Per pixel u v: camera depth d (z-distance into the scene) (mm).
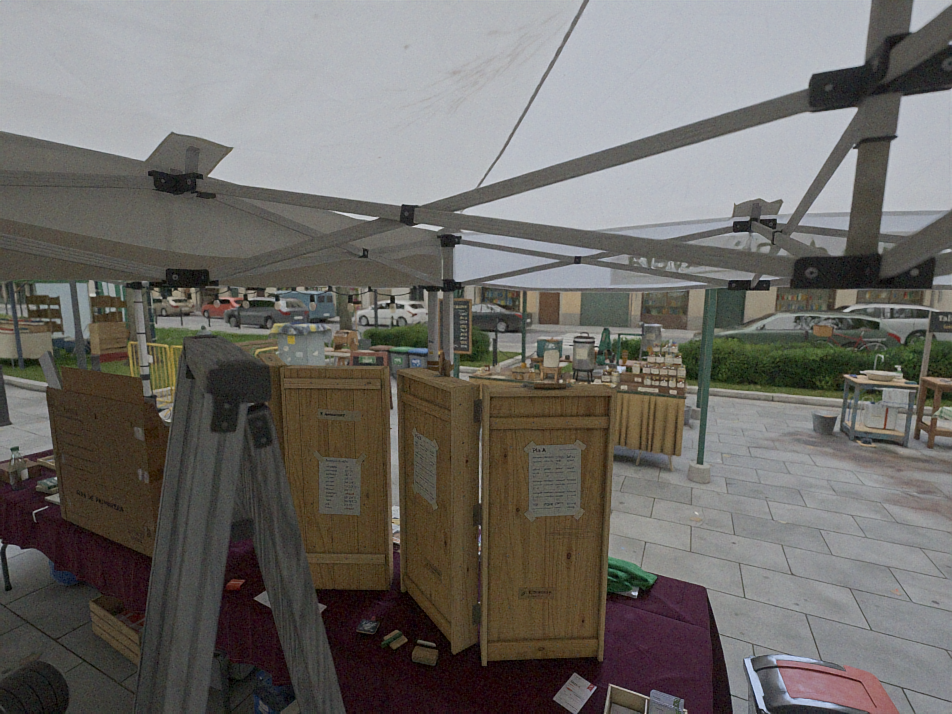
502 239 2464
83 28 783
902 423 6452
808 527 3567
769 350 8542
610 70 1374
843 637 2428
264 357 1797
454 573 1329
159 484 1817
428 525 1475
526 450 1255
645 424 4614
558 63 1398
